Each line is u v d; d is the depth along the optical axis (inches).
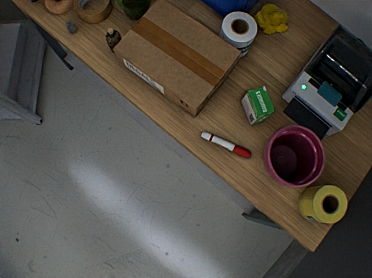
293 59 35.83
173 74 31.43
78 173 67.71
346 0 33.49
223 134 33.93
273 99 34.82
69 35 35.83
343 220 52.82
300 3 37.38
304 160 31.76
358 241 43.64
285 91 35.04
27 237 64.66
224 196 67.48
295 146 32.53
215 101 34.62
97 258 64.30
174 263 64.51
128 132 69.72
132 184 67.55
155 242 65.29
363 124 34.52
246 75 35.29
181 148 62.94
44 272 63.30
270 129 34.15
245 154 32.87
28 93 64.83
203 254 65.01
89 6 36.63
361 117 34.68
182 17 32.71
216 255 65.01
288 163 33.03
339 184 33.12
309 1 37.49
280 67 35.59
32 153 68.29
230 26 32.12
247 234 65.99
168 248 65.10
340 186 33.08
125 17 36.40
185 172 68.30
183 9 36.75
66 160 68.19
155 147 69.21
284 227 32.15
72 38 35.76
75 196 66.73
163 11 32.80
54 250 64.32
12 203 65.99
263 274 64.35
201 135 33.32
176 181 67.89
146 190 67.38
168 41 32.04
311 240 31.91
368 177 56.33
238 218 66.62
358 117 34.67
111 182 67.52
